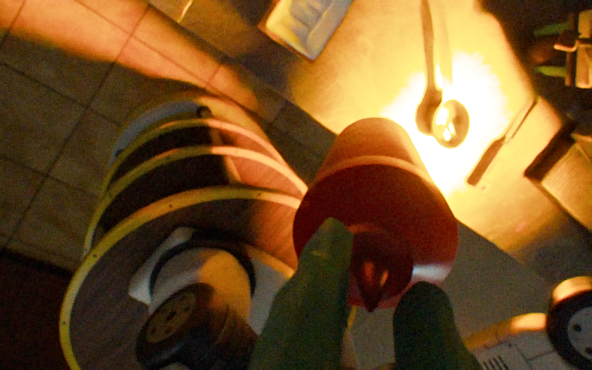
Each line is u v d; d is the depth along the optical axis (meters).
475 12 0.631
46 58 1.228
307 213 0.183
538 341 0.453
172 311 0.467
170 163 0.807
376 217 0.164
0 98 1.232
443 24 0.601
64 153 1.361
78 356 0.664
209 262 0.547
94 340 0.660
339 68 0.598
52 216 1.436
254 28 0.536
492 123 0.738
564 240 0.968
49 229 1.452
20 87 1.237
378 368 0.581
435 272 0.176
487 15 0.640
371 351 1.684
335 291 0.111
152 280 0.588
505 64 0.692
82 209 1.461
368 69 0.614
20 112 1.266
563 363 0.437
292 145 1.626
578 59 0.557
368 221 0.164
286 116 1.565
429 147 0.714
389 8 0.584
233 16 0.521
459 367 0.114
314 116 0.618
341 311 0.106
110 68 1.298
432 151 0.720
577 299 0.427
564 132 0.810
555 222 0.926
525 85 0.726
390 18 0.591
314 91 0.601
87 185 1.431
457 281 1.528
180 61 1.358
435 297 0.144
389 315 1.702
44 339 1.181
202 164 0.829
